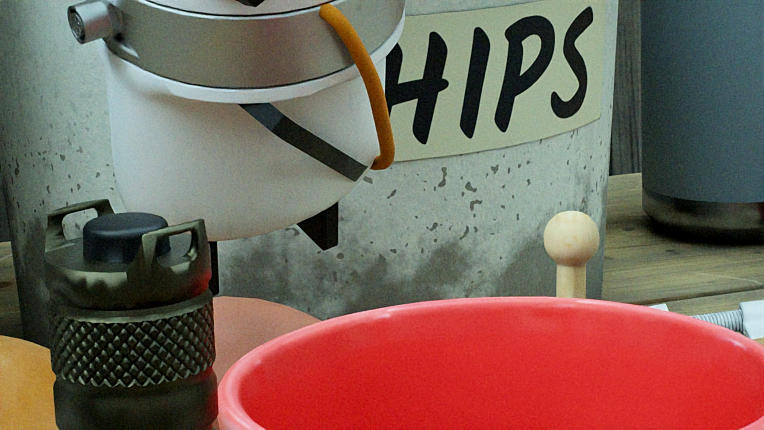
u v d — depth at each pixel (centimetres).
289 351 41.3
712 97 83.3
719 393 40.6
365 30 47.5
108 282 29.9
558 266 45.2
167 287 30.1
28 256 69.1
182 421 30.7
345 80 47.9
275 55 46.5
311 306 63.9
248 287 63.8
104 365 30.3
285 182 50.5
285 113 49.2
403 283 64.2
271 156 49.8
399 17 49.1
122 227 30.5
